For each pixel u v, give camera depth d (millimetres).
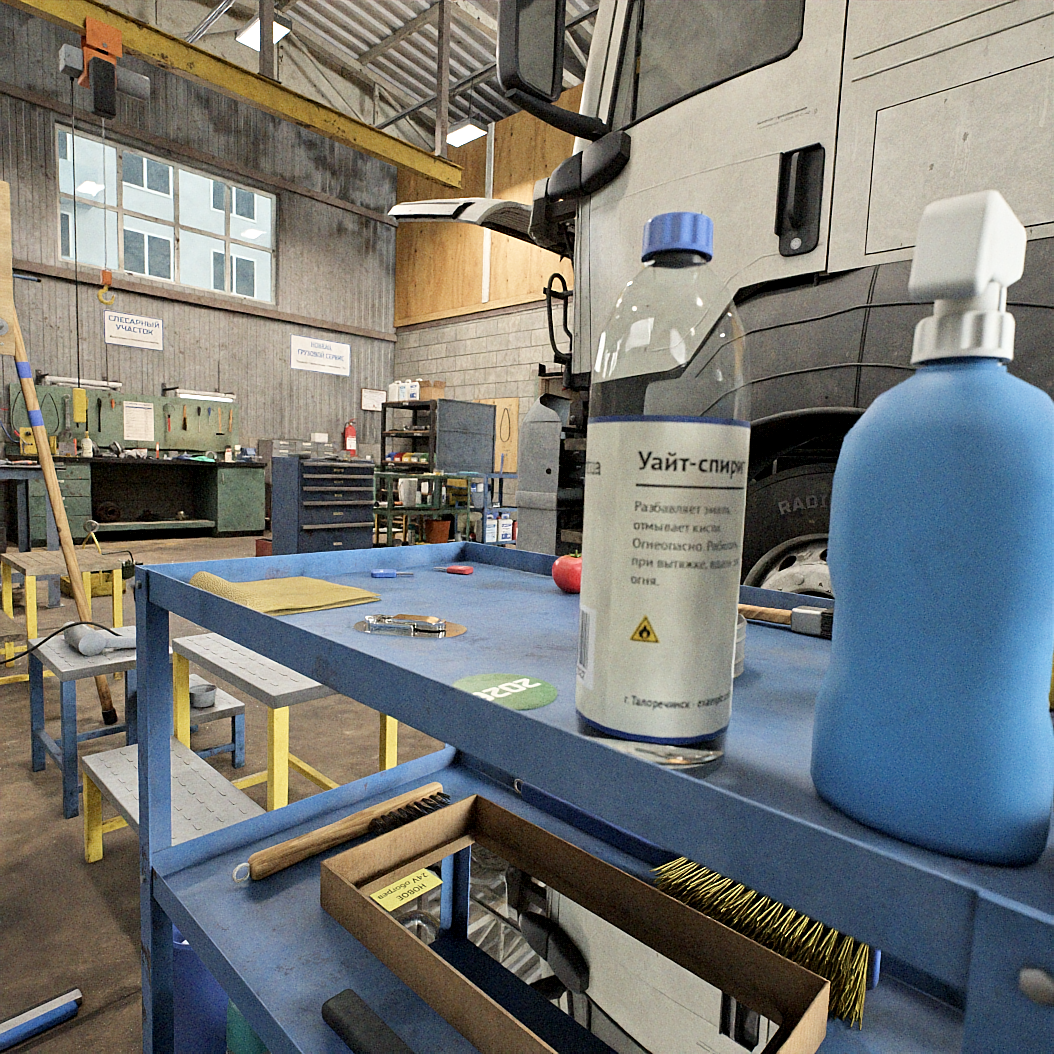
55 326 7048
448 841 832
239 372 8466
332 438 9481
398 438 10112
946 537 263
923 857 270
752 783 329
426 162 6262
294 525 5260
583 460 3038
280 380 8852
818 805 309
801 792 322
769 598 709
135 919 1405
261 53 5100
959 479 259
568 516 3079
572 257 3470
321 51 8472
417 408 9620
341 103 9115
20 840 1672
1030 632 257
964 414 255
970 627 262
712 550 313
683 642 313
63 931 1363
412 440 9730
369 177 9530
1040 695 261
